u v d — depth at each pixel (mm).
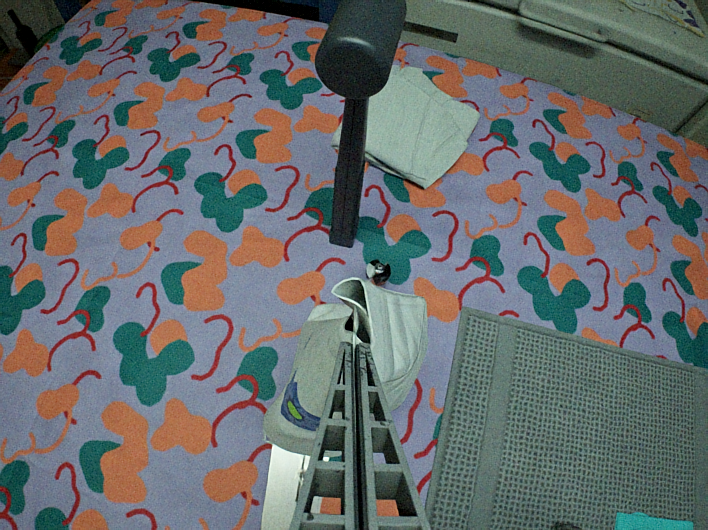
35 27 1449
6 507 360
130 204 541
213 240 524
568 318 504
